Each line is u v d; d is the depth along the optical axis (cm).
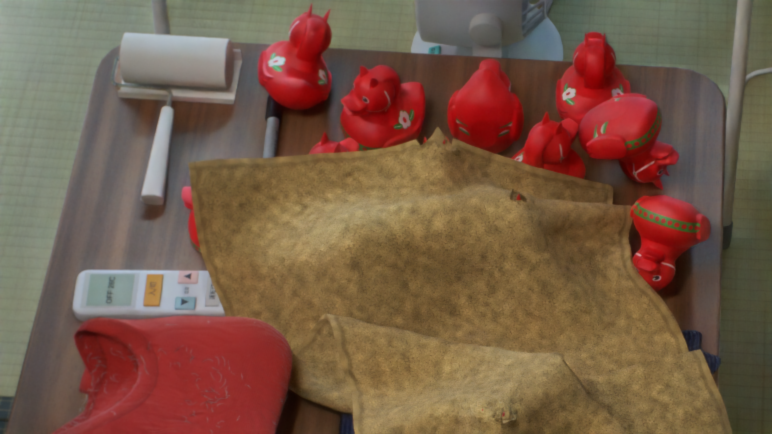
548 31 262.1
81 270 202.2
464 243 194.7
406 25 268.1
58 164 254.9
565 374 186.6
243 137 211.6
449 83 215.8
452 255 195.0
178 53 211.4
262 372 187.5
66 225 205.2
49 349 197.0
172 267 202.4
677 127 212.7
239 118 213.0
